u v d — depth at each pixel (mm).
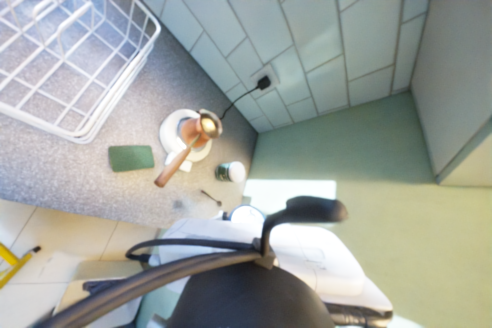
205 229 158
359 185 373
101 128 300
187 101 460
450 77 207
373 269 292
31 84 229
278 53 395
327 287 93
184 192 441
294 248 126
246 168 687
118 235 998
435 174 270
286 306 52
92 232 896
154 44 387
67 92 262
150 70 378
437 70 239
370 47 322
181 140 370
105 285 894
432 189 279
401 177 321
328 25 310
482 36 144
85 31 281
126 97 336
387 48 313
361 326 76
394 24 276
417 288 242
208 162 516
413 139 332
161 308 728
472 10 152
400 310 244
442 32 213
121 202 322
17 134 218
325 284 93
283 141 633
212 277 69
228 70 487
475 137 170
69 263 810
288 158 575
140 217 349
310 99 497
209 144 454
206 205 502
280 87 490
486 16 136
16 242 672
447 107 221
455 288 214
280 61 412
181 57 448
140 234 1102
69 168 262
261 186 612
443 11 204
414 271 252
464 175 219
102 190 298
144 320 787
